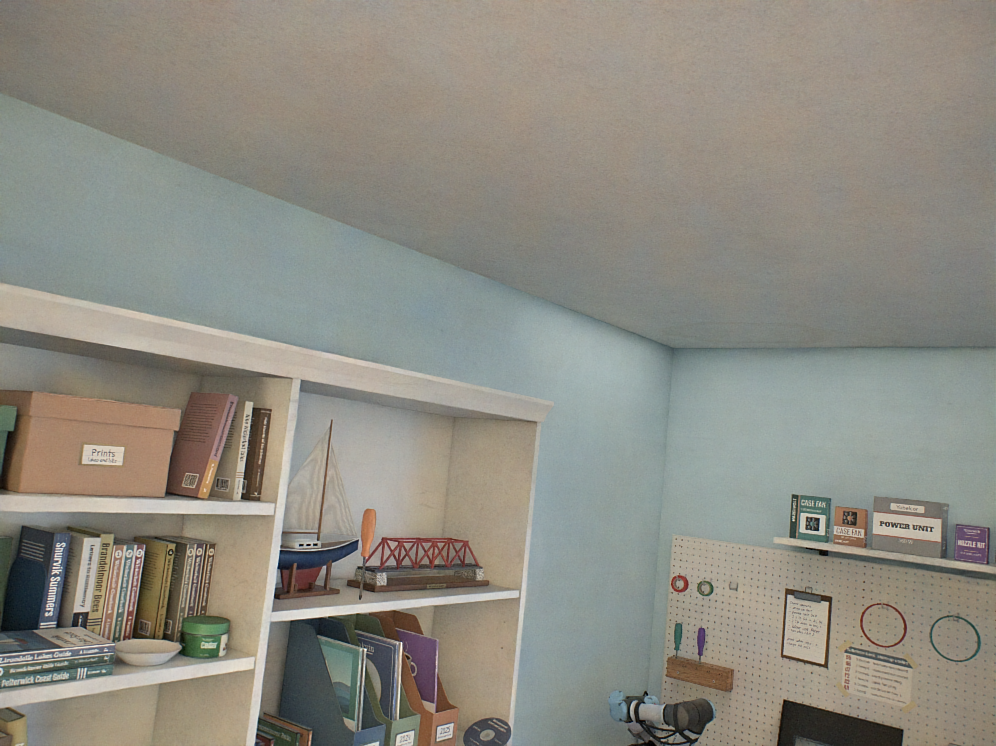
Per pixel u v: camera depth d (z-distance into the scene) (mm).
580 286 2560
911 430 2968
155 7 1149
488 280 2574
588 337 3020
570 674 2963
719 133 1365
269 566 1588
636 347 3292
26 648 1292
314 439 2027
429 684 2012
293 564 1760
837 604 3009
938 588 2835
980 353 2878
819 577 3056
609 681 3170
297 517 1825
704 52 1118
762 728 3102
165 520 1732
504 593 2157
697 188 1624
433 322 2385
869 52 1082
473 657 2266
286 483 1614
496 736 2134
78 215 1614
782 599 3121
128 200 1689
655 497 3433
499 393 2071
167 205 1753
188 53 1274
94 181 1637
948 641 2798
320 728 1853
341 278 2119
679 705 2699
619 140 1431
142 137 1656
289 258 1994
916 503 2778
